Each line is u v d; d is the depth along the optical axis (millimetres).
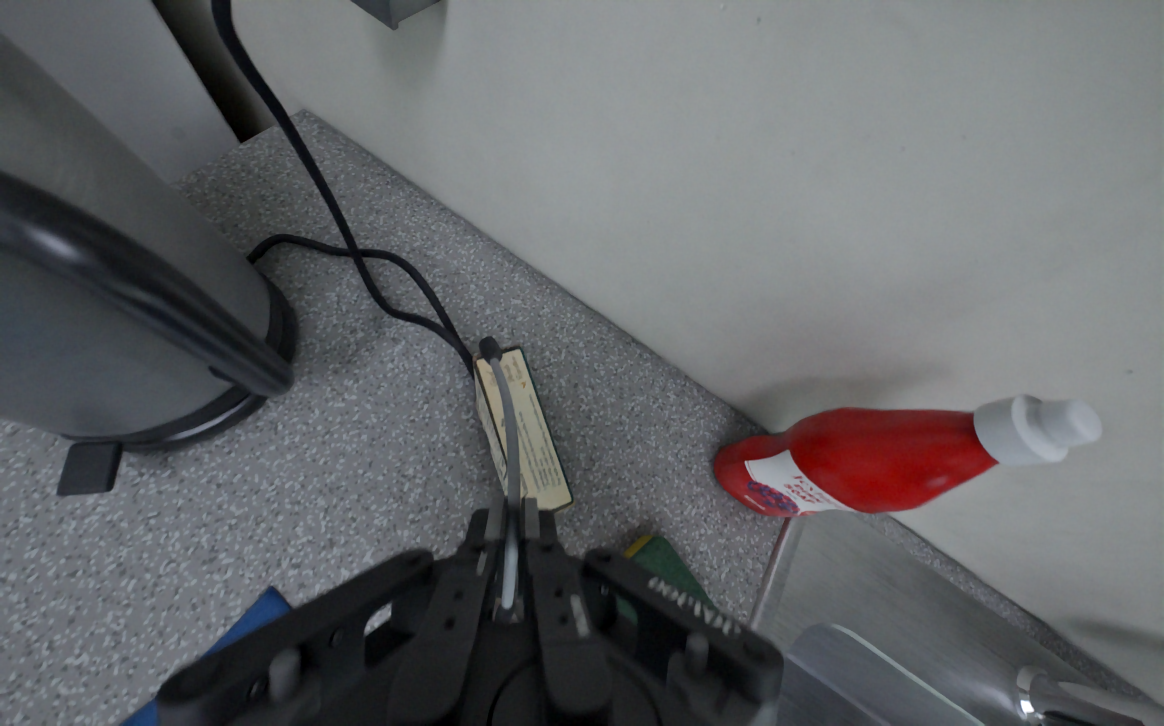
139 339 197
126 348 195
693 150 226
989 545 346
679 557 296
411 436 313
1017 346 212
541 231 351
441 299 360
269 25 339
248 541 266
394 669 81
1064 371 209
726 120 205
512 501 161
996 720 338
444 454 314
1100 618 340
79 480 223
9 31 267
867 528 372
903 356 253
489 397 249
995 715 339
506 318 368
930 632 352
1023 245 179
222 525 266
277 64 374
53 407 198
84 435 233
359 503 289
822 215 215
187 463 274
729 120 204
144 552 252
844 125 181
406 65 292
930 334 232
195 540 260
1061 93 141
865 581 355
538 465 239
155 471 268
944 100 158
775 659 89
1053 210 165
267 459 285
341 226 303
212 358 174
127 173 181
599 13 199
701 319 326
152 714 227
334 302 336
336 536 279
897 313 234
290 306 327
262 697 79
